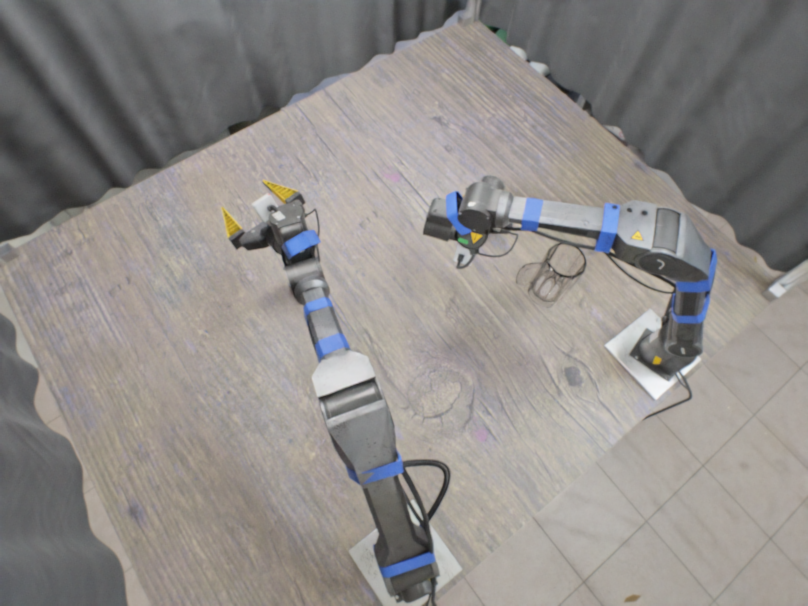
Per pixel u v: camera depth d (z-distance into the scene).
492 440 0.965
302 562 0.872
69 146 1.035
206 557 0.871
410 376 1.013
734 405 1.827
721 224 2.153
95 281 1.084
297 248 0.813
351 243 1.137
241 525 0.894
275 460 0.941
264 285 1.089
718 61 0.975
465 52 1.398
